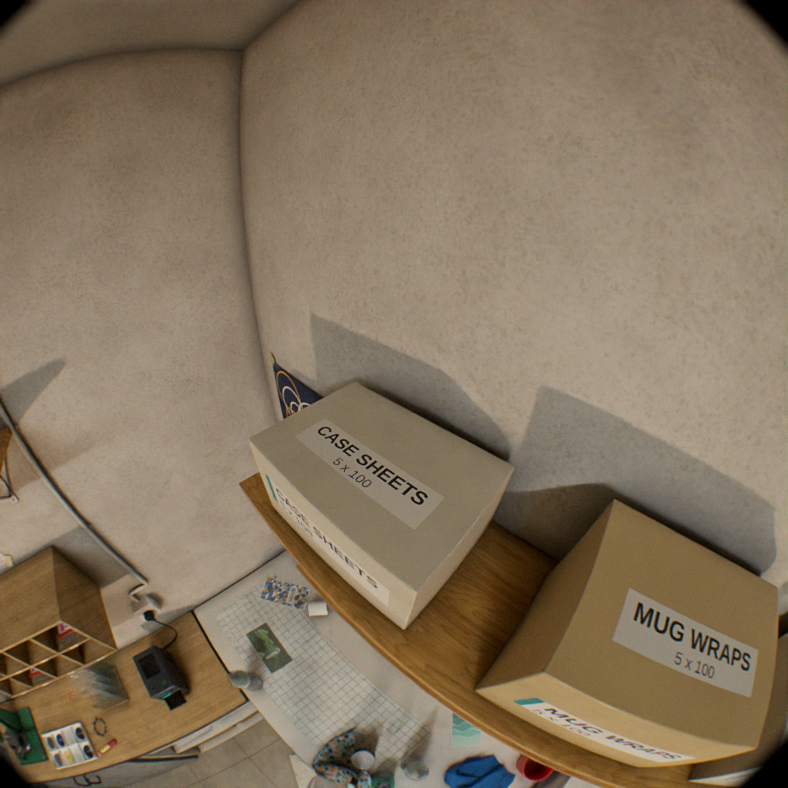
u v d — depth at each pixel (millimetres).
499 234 237
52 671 235
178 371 591
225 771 625
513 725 162
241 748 787
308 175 369
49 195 241
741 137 58
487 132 197
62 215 279
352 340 449
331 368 522
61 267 319
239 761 709
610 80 106
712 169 91
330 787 316
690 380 163
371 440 327
